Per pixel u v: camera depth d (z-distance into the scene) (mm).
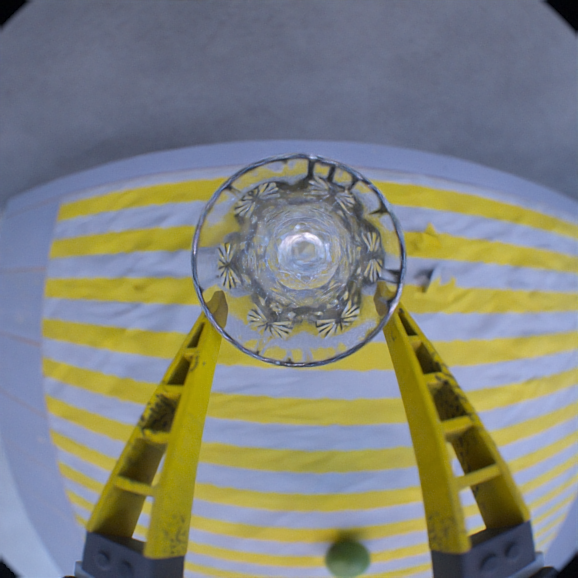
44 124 262
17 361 307
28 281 321
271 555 251
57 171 416
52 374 298
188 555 254
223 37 206
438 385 61
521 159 358
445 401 60
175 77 262
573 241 273
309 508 260
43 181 435
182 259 303
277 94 318
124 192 322
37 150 319
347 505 257
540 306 268
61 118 268
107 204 322
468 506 240
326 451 269
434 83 253
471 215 289
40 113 233
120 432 283
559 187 394
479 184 294
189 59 234
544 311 267
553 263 273
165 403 66
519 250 280
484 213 289
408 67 237
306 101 332
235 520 261
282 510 261
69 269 315
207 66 252
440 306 280
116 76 229
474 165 298
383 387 274
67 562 245
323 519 256
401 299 284
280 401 279
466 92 250
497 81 204
